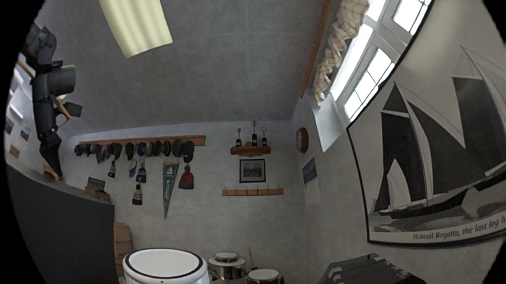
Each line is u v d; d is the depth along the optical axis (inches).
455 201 4.79
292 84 56.51
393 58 19.85
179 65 43.52
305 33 36.50
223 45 39.54
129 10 19.15
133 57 34.46
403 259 9.49
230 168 66.71
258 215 57.77
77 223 2.25
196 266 5.20
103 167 60.38
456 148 5.57
